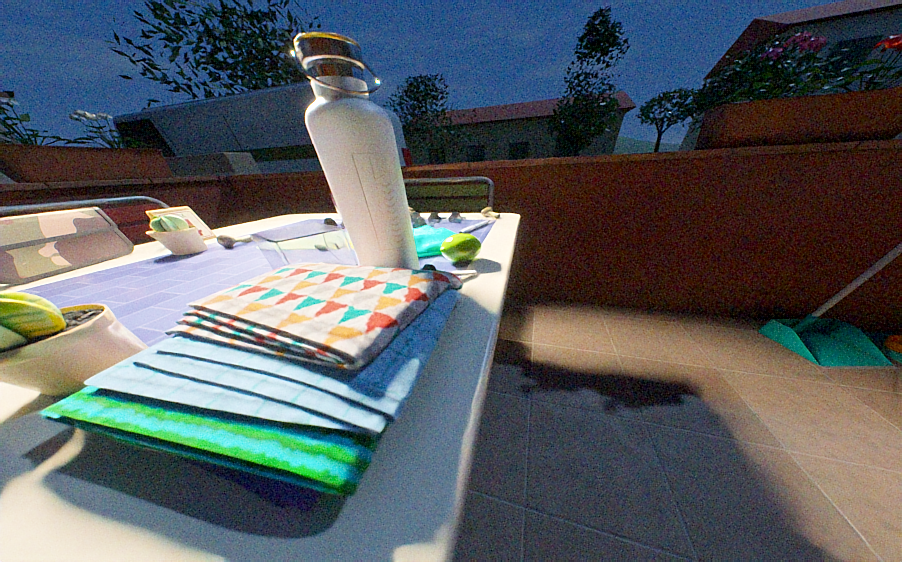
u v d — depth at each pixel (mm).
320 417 104
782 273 1031
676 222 1012
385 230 256
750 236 976
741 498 572
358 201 233
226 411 110
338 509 99
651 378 894
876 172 777
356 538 91
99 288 321
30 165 933
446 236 409
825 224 892
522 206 1134
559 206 1091
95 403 120
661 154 872
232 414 111
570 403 816
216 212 1459
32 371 140
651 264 1150
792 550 493
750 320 1179
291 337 132
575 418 768
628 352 1020
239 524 96
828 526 523
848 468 616
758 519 537
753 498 571
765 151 799
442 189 1062
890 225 848
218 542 92
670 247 1080
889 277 943
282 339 131
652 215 1018
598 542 516
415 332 153
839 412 748
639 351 1022
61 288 326
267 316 147
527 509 571
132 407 117
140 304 273
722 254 1044
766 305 1133
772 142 830
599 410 789
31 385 146
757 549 497
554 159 966
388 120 214
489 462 665
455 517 97
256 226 680
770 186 864
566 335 1138
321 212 1466
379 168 221
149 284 325
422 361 136
